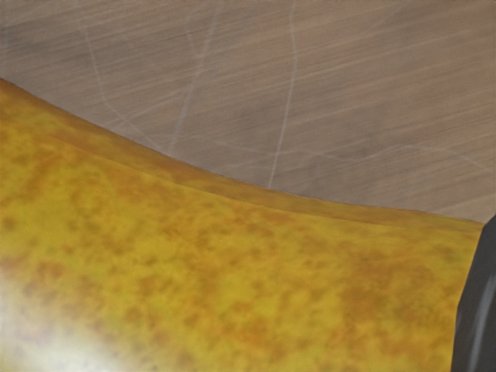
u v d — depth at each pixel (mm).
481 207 156
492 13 152
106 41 147
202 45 148
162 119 149
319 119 152
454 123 154
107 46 147
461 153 155
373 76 152
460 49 152
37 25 146
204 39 148
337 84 151
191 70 149
